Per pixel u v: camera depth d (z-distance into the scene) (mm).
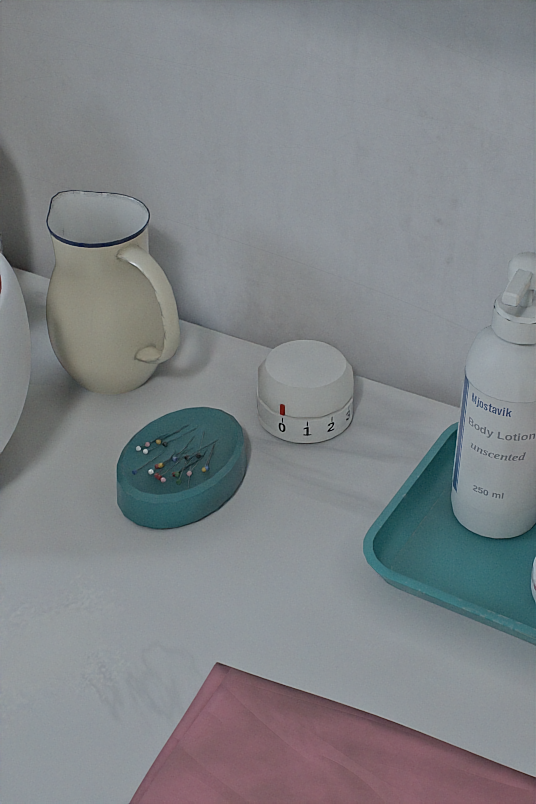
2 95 987
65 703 705
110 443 882
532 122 782
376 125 838
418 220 864
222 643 739
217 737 680
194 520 814
